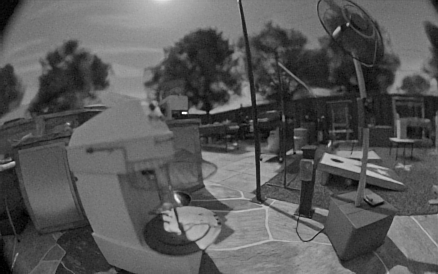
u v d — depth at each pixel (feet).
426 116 5.286
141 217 1.931
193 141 5.863
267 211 3.997
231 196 5.265
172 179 5.096
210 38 36.212
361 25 1.068
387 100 9.941
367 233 1.279
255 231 3.149
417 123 5.141
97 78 43.754
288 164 8.624
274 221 3.437
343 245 1.537
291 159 9.737
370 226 1.263
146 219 2.055
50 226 1.510
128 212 1.475
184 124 5.564
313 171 3.180
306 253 2.092
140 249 1.429
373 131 9.151
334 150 10.017
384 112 10.531
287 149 10.110
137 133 1.449
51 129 2.734
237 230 3.269
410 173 2.938
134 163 1.427
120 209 1.424
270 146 9.809
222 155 13.682
